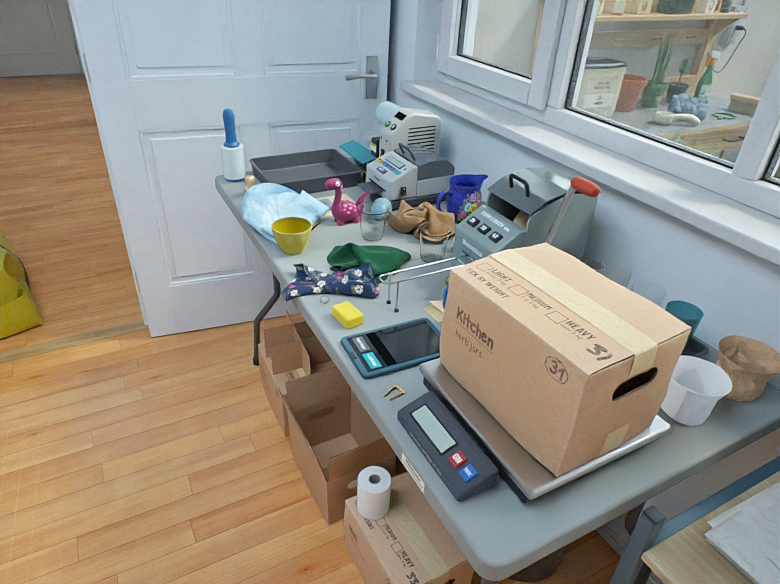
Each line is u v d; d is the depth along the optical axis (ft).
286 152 6.879
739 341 3.471
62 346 7.349
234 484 5.667
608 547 5.261
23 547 5.002
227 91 6.271
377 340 3.645
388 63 7.029
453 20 6.115
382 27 6.486
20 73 19.353
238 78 6.240
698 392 3.308
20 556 4.931
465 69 6.073
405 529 4.587
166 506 5.418
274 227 4.618
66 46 19.588
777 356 3.334
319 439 6.107
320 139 6.942
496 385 2.812
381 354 3.526
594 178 4.363
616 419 2.592
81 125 15.223
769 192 3.664
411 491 4.908
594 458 2.728
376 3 6.327
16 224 10.200
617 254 4.494
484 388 2.913
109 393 6.675
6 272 7.105
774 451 3.702
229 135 5.656
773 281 3.464
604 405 2.448
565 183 4.104
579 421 2.409
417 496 4.867
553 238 4.138
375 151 5.932
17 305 7.312
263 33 6.094
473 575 4.971
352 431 6.220
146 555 4.991
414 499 4.839
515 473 2.632
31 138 14.157
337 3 6.196
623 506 2.749
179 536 5.160
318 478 5.187
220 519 5.326
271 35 6.148
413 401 3.096
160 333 7.579
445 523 2.681
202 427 6.289
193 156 6.522
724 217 3.632
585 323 2.544
